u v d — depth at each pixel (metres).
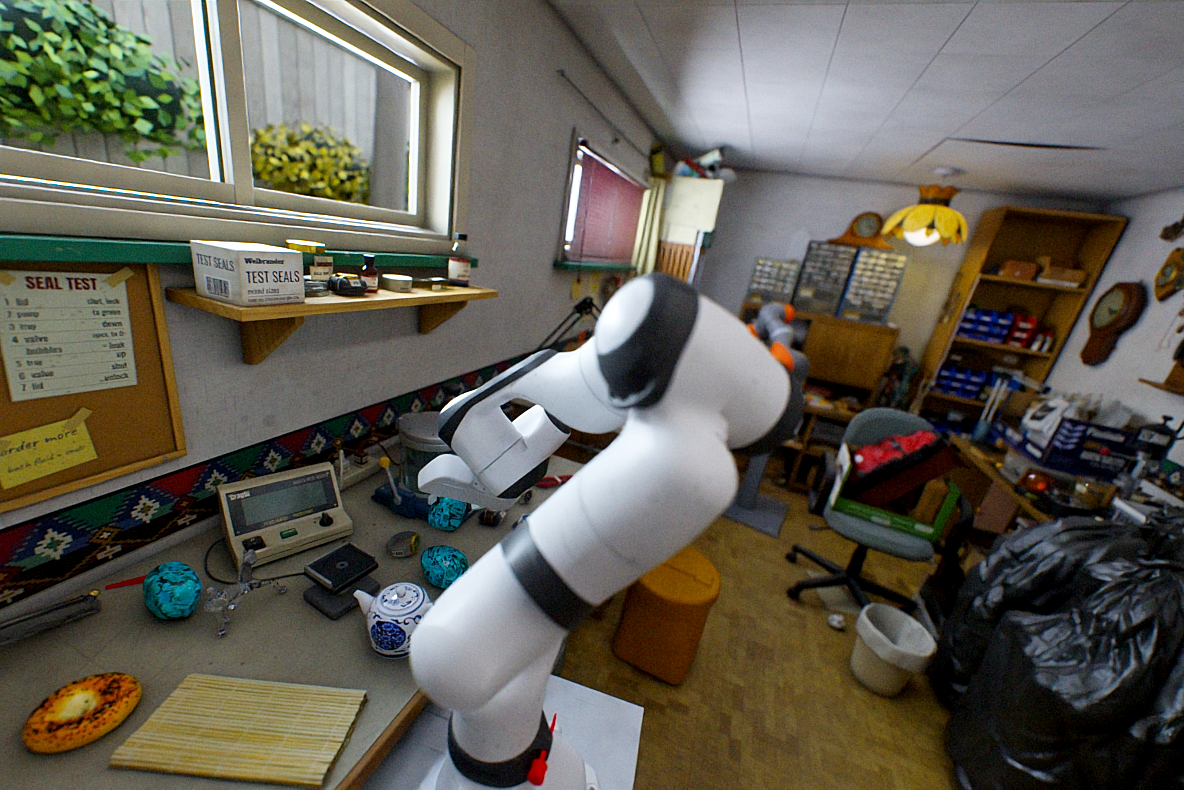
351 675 0.671
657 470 0.346
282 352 0.959
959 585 2.049
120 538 0.775
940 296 3.264
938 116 1.916
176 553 0.838
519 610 0.409
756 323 3.172
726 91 2.018
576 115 1.887
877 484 2.155
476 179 1.399
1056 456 2.220
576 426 0.555
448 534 1.006
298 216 0.964
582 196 2.041
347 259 0.995
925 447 2.004
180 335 0.779
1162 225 2.366
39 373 0.625
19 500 0.637
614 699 0.771
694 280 3.853
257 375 0.922
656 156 2.930
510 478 0.670
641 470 0.354
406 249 1.192
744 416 0.390
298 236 0.914
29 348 0.610
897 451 2.119
